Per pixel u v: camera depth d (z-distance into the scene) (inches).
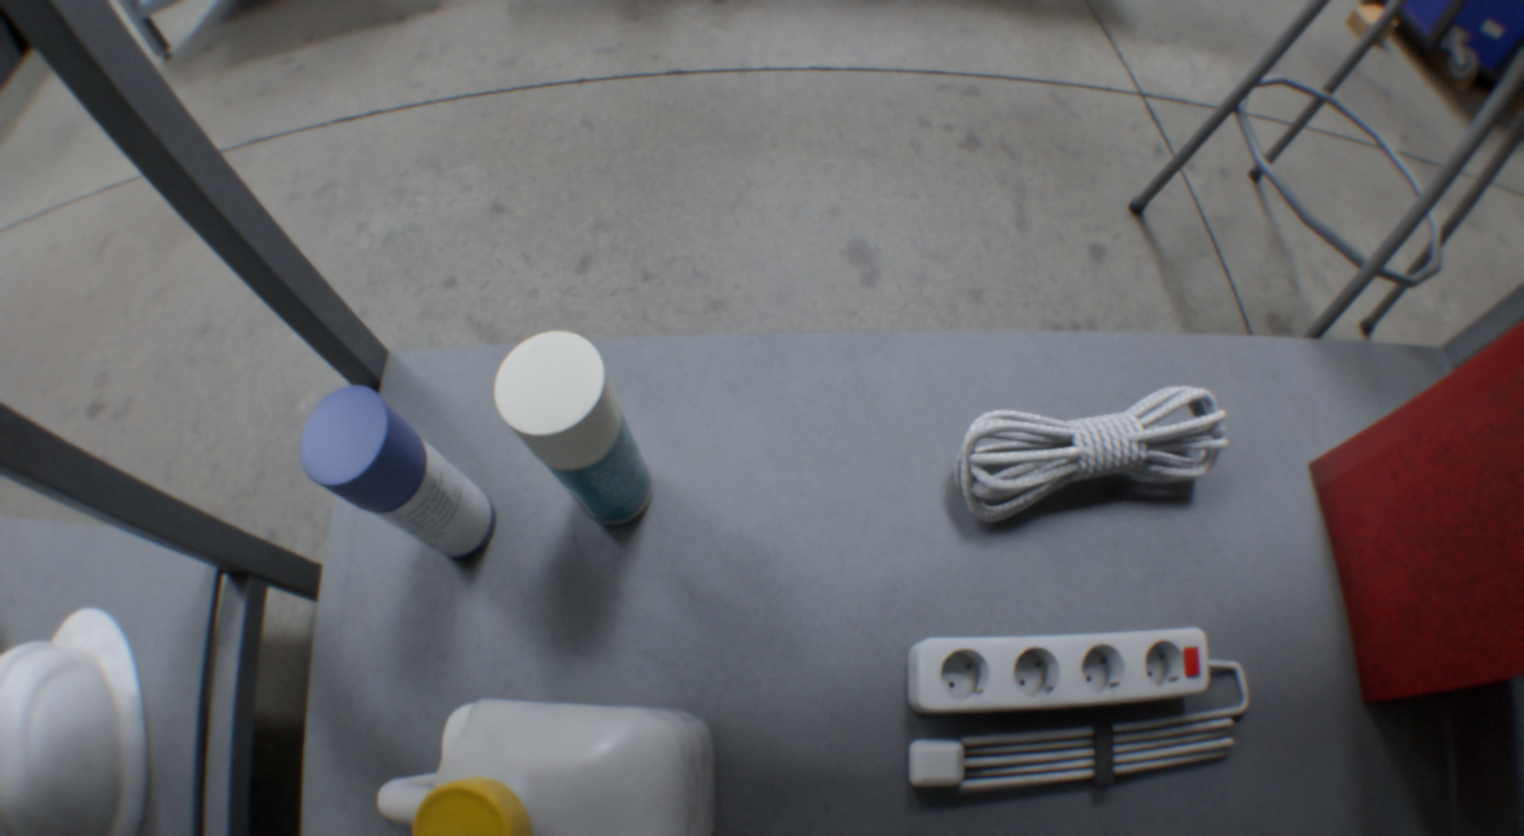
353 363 22.74
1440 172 17.88
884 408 23.28
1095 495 21.79
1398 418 16.92
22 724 13.57
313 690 19.85
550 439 14.85
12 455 11.06
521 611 20.65
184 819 17.11
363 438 14.66
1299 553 20.50
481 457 22.83
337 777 18.25
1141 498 21.68
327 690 19.88
